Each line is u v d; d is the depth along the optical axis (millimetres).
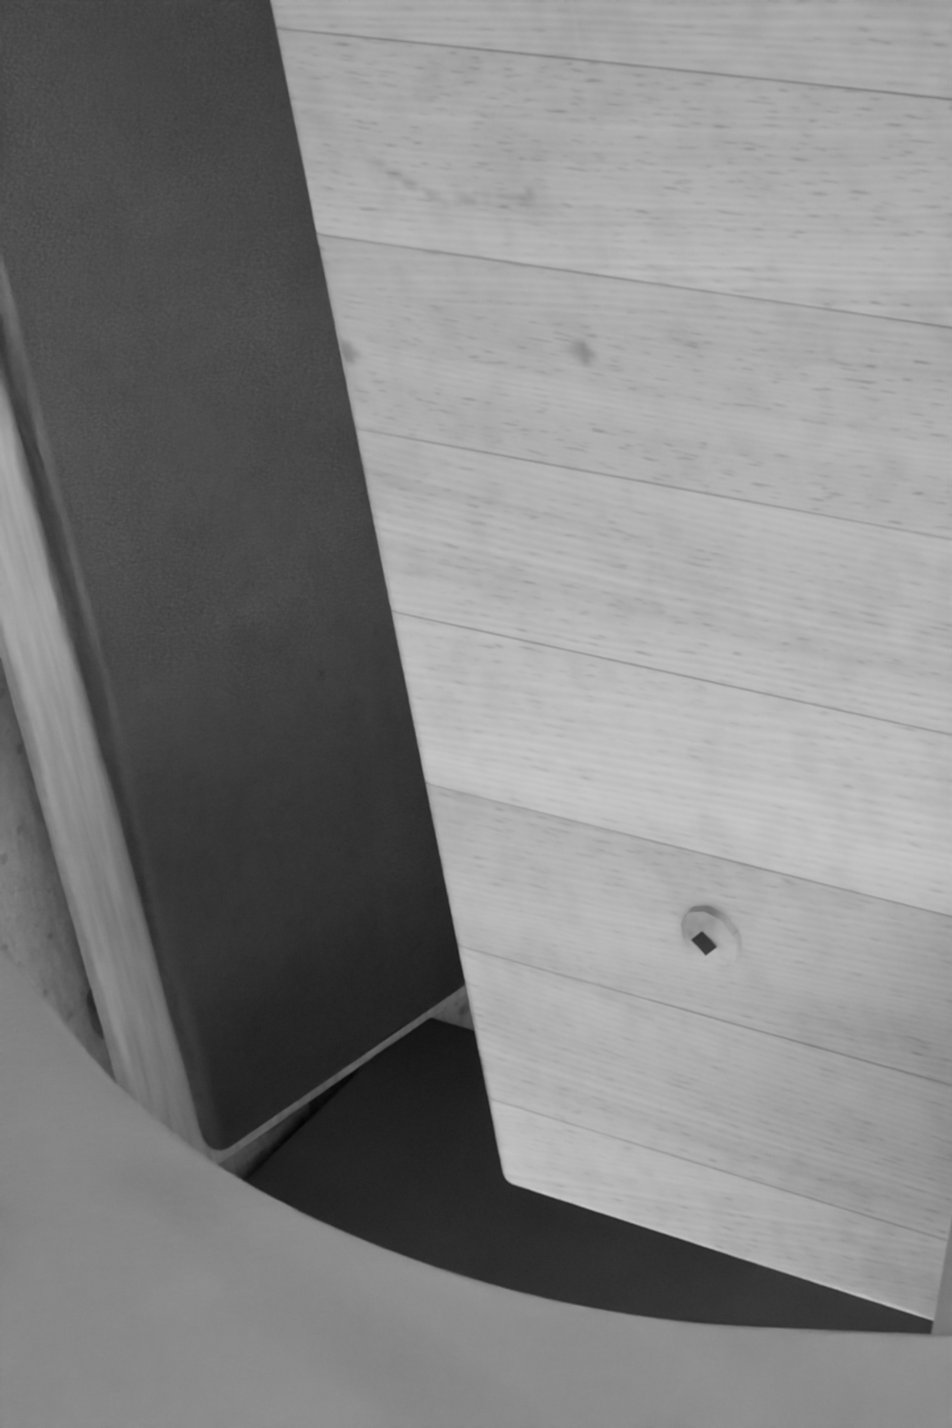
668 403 637
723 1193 745
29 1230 151
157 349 1637
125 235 1604
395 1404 141
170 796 1728
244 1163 2005
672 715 679
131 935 1763
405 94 636
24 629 1657
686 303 622
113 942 1756
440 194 643
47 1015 172
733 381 625
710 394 630
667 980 720
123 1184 155
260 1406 141
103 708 1686
